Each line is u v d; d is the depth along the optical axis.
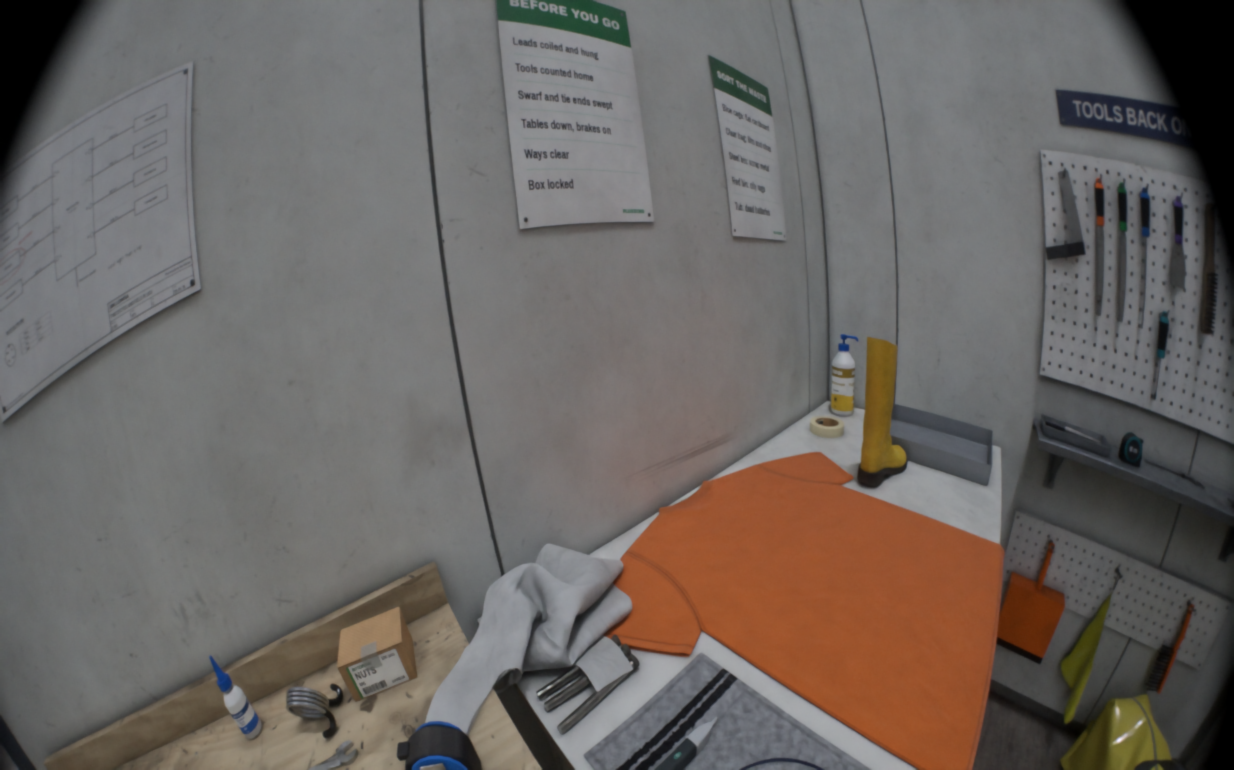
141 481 0.281
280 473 0.425
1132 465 0.377
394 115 0.404
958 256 0.796
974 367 0.855
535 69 0.500
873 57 0.747
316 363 0.432
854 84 0.843
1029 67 0.358
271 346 0.386
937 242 0.840
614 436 0.769
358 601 0.514
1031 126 0.437
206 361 0.328
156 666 0.306
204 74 0.207
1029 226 0.563
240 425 0.376
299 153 0.340
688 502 0.886
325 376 0.443
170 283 0.267
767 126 0.877
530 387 0.642
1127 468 0.379
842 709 0.389
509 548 0.678
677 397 0.853
